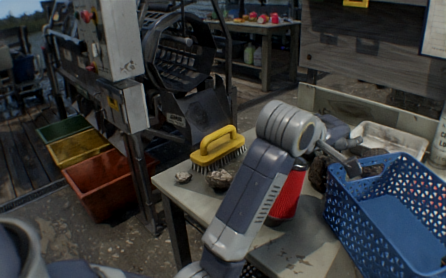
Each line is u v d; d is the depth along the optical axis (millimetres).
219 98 1728
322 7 850
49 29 2259
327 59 908
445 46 585
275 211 516
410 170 547
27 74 3934
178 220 770
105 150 2129
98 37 946
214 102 1731
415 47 691
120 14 910
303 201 616
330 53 892
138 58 1015
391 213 551
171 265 1467
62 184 2200
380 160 556
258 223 404
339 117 957
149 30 1387
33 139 2836
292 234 534
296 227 550
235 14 4251
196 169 742
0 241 174
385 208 566
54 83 2595
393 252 351
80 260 294
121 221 1766
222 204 408
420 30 665
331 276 444
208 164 704
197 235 1656
